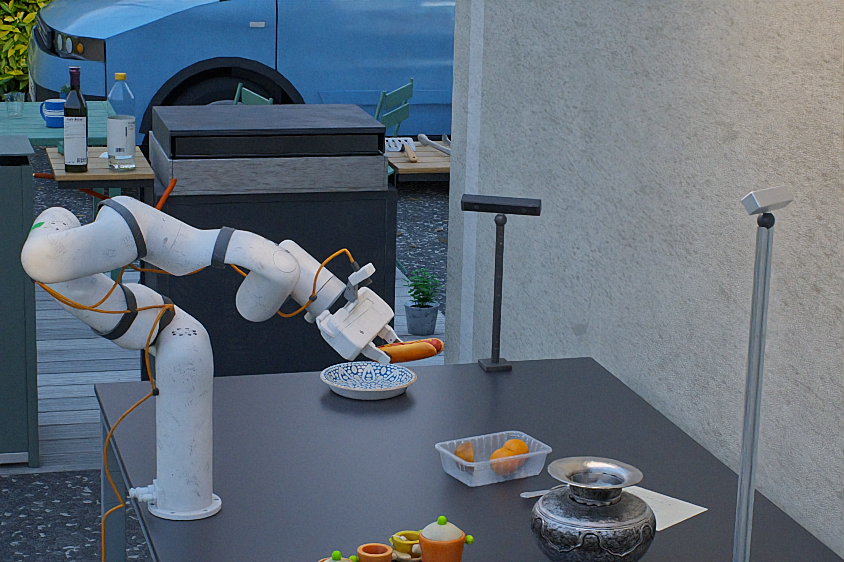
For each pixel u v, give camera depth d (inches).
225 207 220.63
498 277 161.65
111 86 349.55
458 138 219.16
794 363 135.00
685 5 152.14
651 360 162.13
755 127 140.01
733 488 136.60
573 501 119.55
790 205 134.74
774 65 136.50
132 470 136.69
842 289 127.45
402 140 238.56
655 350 161.14
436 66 362.74
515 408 153.07
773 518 131.08
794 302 134.66
